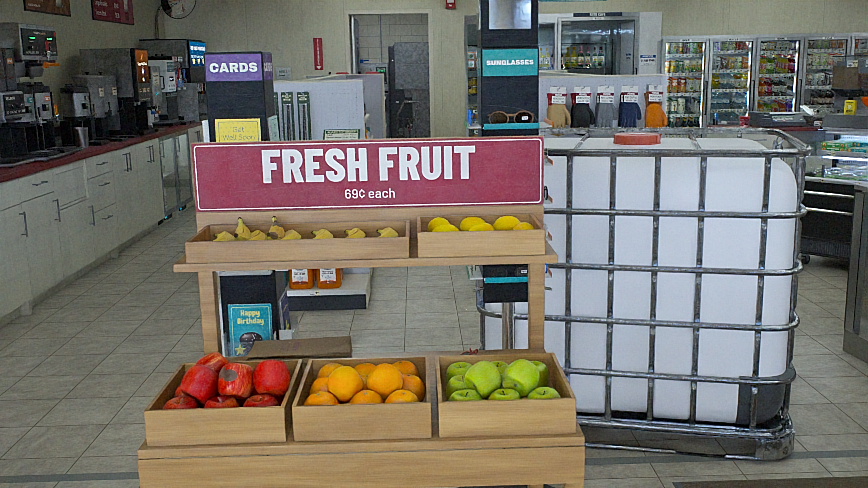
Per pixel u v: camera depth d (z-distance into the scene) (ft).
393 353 7.479
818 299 17.977
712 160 10.483
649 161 10.729
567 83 18.264
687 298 10.664
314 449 5.713
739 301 10.528
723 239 10.424
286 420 5.784
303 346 7.096
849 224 19.774
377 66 51.523
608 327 10.917
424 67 44.544
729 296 10.544
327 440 5.756
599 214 10.593
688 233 10.504
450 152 7.278
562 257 10.916
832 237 20.118
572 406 5.761
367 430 5.750
